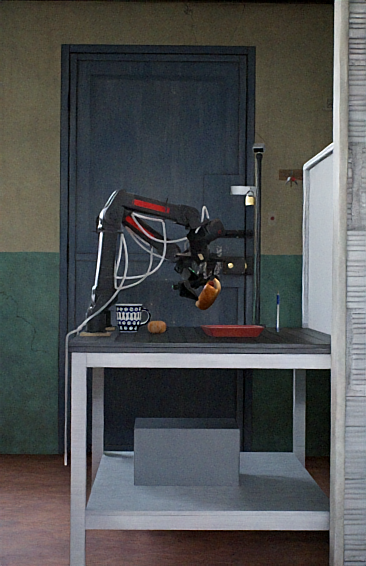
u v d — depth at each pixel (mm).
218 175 6573
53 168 6565
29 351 6570
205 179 6573
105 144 6572
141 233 4516
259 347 3686
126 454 4872
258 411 6586
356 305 3463
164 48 6568
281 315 6586
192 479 4142
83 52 6567
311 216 4877
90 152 6577
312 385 6588
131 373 6580
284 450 6590
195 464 4142
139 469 4138
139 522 3692
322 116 6581
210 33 6573
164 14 6570
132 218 4520
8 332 6569
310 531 4615
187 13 6572
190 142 6577
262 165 6579
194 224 4133
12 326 6569
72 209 6567
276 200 6581
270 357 3698
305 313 4965
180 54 6570
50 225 6568
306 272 4960
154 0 6398
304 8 6580
